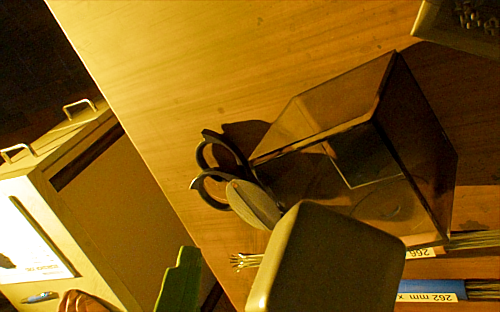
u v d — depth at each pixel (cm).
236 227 40.4
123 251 95.4
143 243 100.2
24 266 82.1
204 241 43.3
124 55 34.6
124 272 94.8
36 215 71.5
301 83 29.9
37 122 188.7
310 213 8.8
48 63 166.7
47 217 70.5
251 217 36.2
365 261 8.6
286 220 9.3
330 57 28.1
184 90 34.2
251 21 28.9
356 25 26.4
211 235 42.4
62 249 74.2
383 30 26.0
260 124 33.1
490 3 19.1
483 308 34.3
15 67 175.2
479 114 26.4
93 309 78.0
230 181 35.3
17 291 91.3
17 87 181.4
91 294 79.0
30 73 173.7
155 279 101.3
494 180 28.3
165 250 105.1
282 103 31.4
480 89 25.6
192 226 42.8
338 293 8.3
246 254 41.9
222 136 34.6
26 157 92.1
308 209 8.9
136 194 100.8
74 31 35.3
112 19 33.2
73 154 89.4
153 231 103.1
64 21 35.1
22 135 198.0
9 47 170.3
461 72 25.5
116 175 97.1
